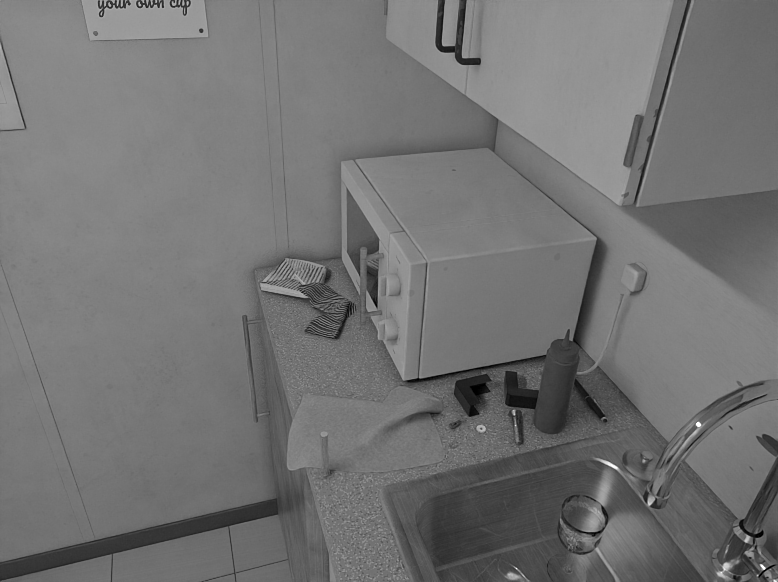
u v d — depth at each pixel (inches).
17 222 51.64
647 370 44.56
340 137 56.24
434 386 47.34
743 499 37.88
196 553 74.75
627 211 44.20
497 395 46.76
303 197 58.18
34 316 56.30
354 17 51.26
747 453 37.09
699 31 22.73
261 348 65.67
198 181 54.41
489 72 35.05
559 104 29.08
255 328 64.14
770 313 34.21
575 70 27.57
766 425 35.51
